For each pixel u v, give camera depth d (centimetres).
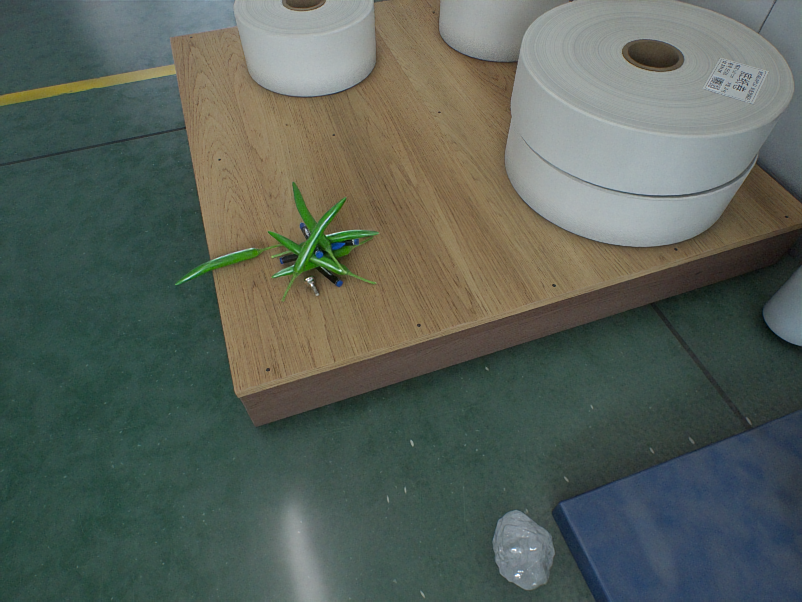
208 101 113.7
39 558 72.3
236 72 120.3
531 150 87.2
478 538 73.5
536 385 87.3
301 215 84.8
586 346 91.6
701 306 96.5
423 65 121.6
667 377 88.0
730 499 71.5
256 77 115.8
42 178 117.9
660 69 80.4
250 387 73.7
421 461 79.9
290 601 69.1
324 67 109.6
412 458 80.2
